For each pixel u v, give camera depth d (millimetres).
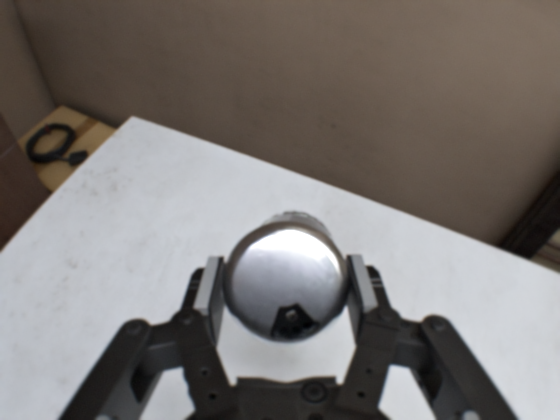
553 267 560
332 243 157
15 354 341
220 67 689
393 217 468
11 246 423
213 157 524
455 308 392
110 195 478
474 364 107
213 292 146
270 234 154
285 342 154
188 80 754
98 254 423
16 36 876
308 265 153
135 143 539
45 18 808
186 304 145
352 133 662
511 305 393
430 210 704
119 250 427
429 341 119
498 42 426
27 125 1040
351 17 504
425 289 407
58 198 472
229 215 463
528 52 413
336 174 757
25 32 891
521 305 393
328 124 673
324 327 153
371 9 481
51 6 765
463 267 425
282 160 802
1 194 632
